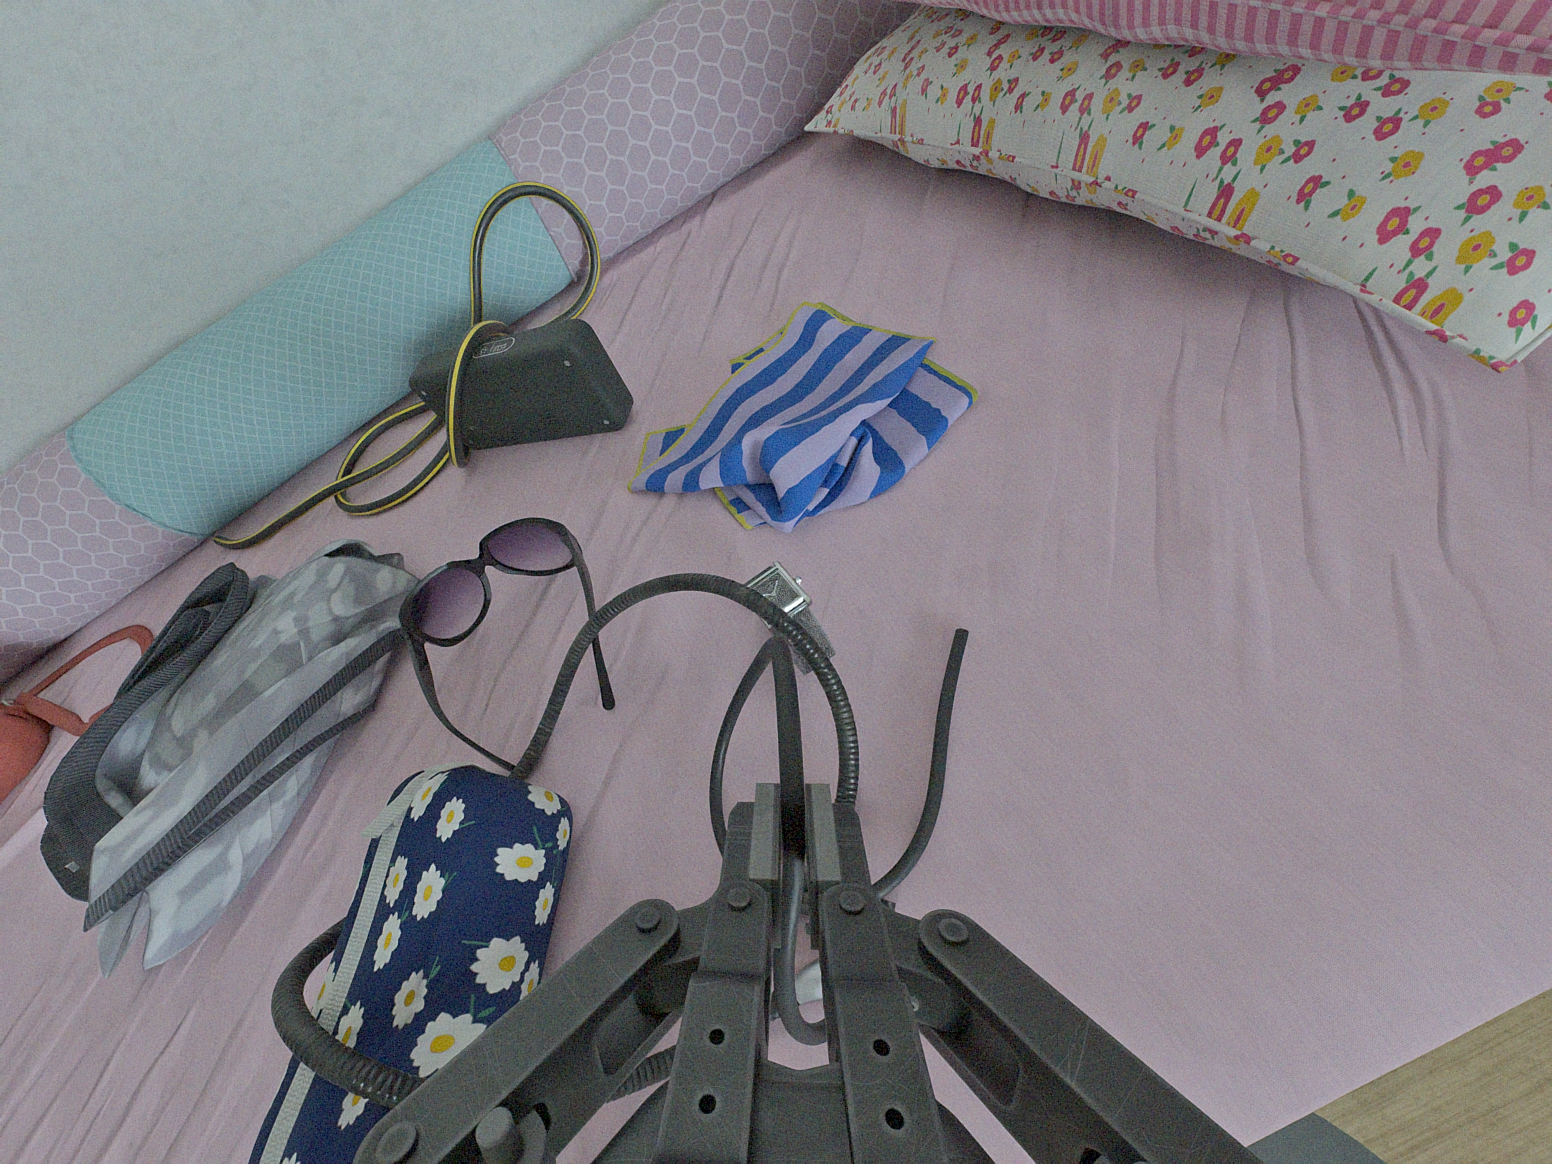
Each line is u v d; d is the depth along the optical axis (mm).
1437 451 246
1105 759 237
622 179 551
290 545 594
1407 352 270
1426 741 204
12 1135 353
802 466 332
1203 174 286
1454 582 223
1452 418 250
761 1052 93
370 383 601
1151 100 300
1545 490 225
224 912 378
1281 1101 182
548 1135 91
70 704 601
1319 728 216
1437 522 234
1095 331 343
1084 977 207
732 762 299
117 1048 355
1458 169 227
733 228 567
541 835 272
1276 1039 185
